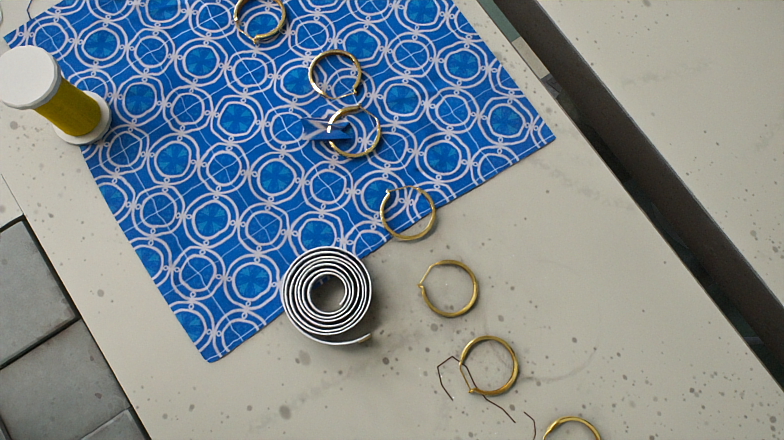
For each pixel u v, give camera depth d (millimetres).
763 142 310
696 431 279
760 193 304
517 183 304
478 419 279
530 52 1148
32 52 256
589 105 340
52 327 285
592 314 290
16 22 320
